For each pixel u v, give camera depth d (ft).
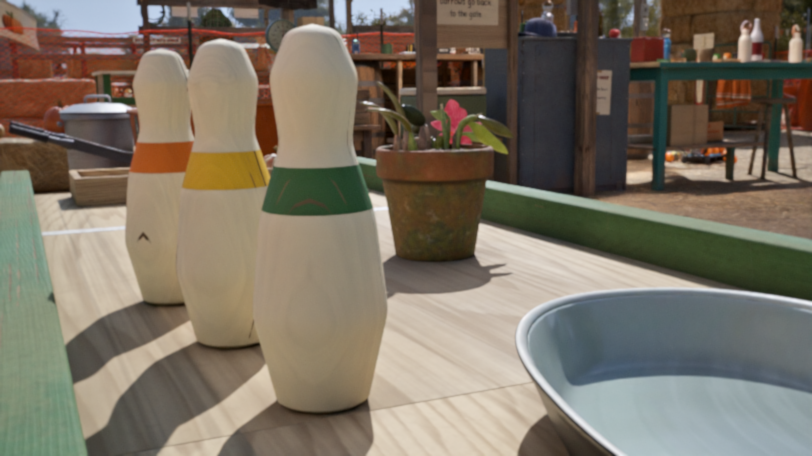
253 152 2.138
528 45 16.578
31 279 2.259
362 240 1.678
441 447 1.566
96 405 1.799
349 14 47.770
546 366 1.700
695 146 18.090
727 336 1.920
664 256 3.084
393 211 3.272
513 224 4.019
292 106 1.642
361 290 1.673
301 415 1.729
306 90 1.625
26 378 1.474
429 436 1.616
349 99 1.672
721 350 1.917
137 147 2.572
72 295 2.780
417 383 1.908
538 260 3.243
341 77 1.642
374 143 21.668
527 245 3.553
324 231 1.636
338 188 1.655
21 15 28.028
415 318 2.447
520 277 2.957
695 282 2.848
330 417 1.718
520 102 16.685
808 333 1.812
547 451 1.543
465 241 3.259
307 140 1.652
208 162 2.094
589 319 1.921
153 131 2.547
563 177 17.343
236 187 2.090
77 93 26.412
